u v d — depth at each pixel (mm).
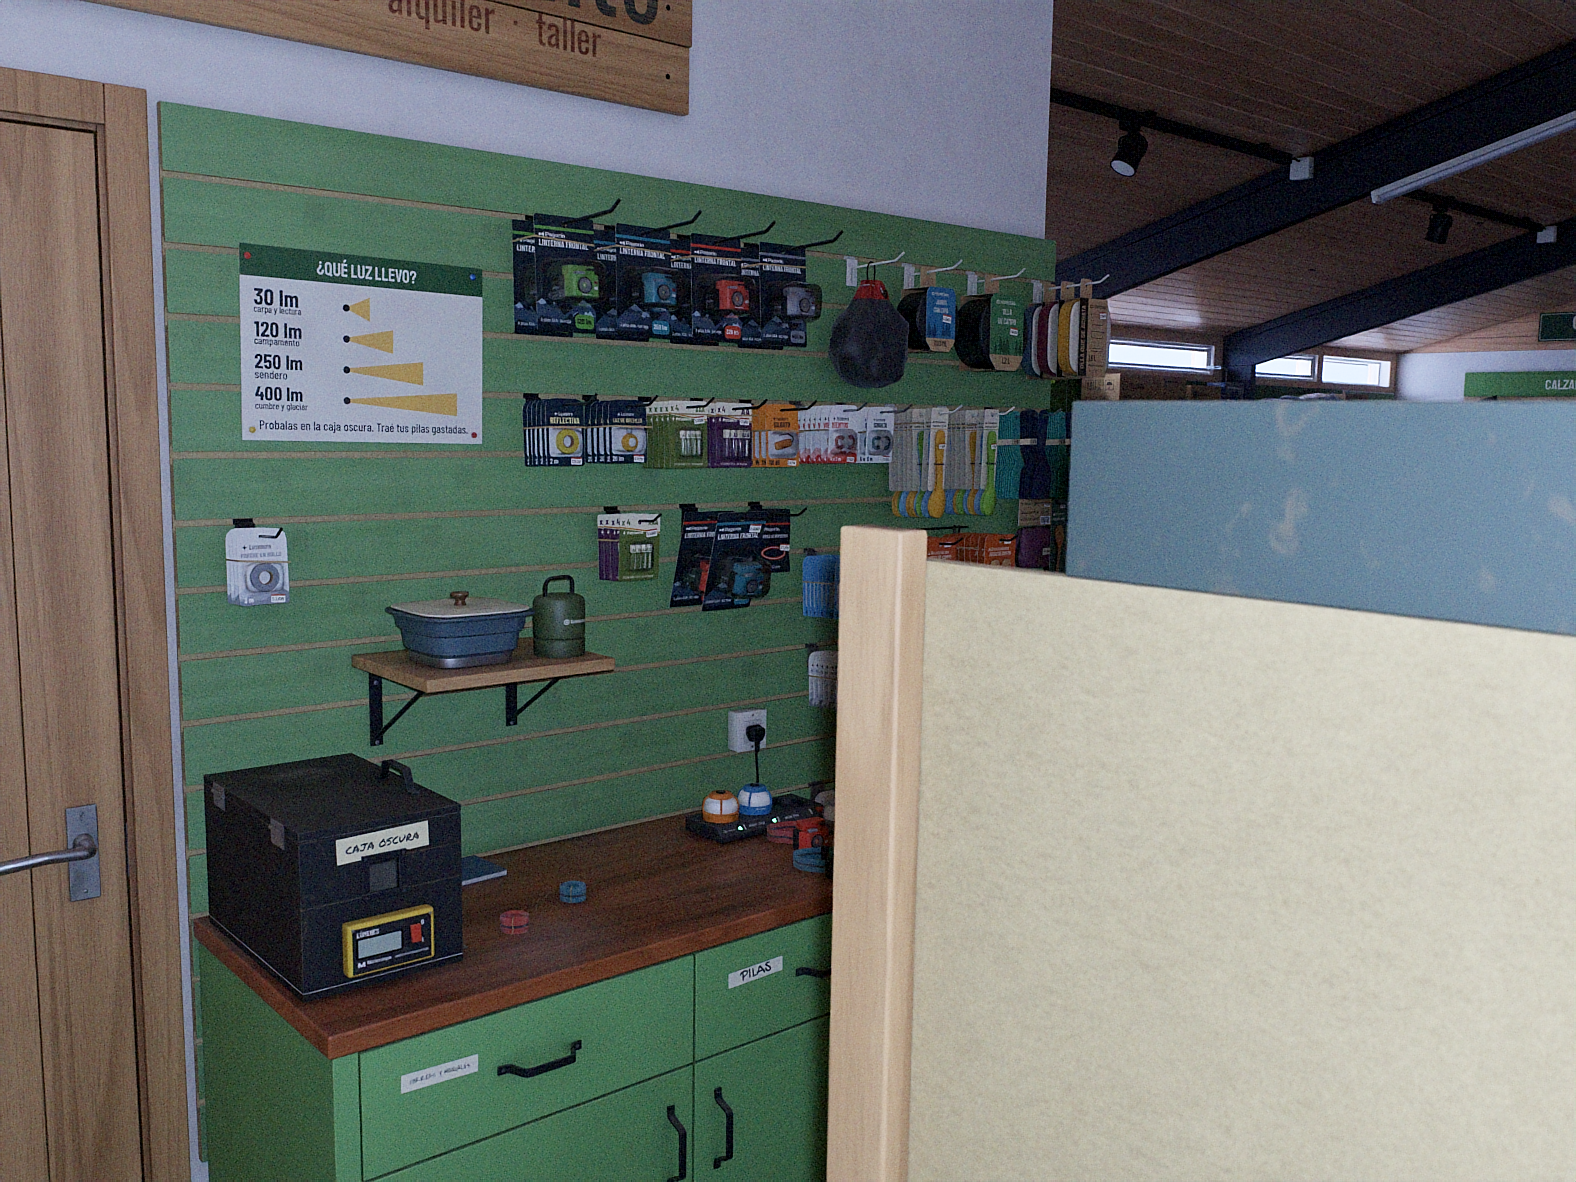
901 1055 891
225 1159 2041
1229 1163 722
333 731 2179
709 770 2697
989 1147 854
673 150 2511
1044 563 3244
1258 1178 710
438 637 2043
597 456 2356
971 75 3003
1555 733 585
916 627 857
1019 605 806
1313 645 667
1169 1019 745
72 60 1852
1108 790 766
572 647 2187
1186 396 7628
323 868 1765
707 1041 2082
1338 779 662
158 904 2035
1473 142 4783
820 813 2622
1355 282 7423
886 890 870
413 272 2183
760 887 2241
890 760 859
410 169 2164
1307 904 678
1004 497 3083
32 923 1935
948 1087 877
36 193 1841
